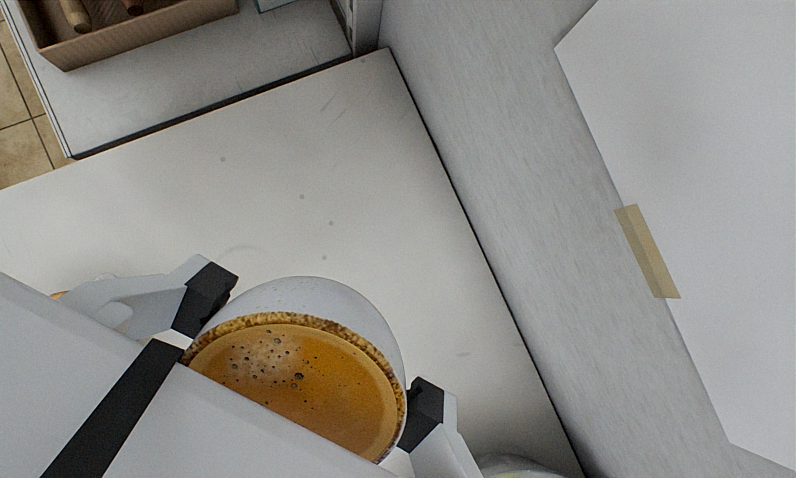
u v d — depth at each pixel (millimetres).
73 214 413
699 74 148
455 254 449
